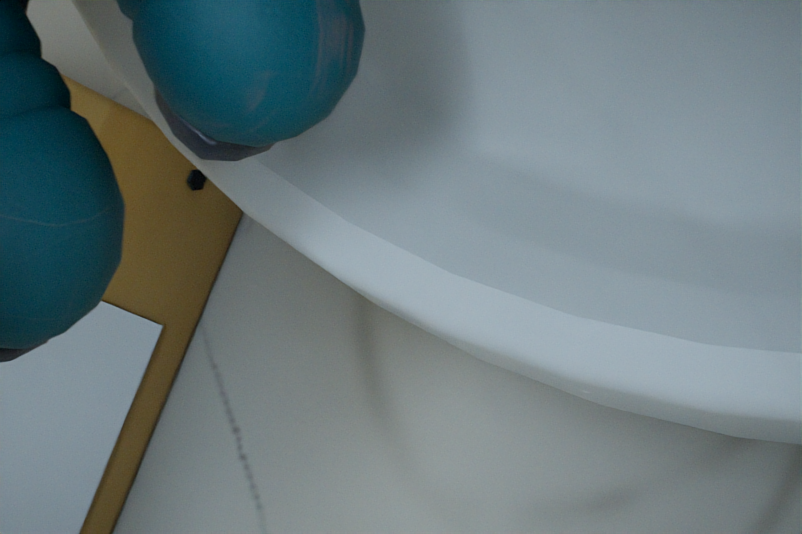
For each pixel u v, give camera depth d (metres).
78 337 0.181
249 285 0.190
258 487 0.174
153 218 0.186
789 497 0.124
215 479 0.181
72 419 0.182
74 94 0.175
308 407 0.173
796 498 0.123
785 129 0.101
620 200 0.105
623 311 0.095
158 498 0.188
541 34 0.112
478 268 0.100
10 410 0.176
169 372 0.192
